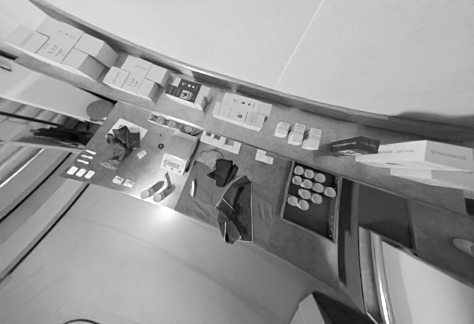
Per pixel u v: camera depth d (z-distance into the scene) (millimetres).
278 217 766
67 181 1479
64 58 411
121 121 914
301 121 405
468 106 309
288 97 380
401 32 217
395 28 214
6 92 1088
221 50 320
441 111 327
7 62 1137
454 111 323
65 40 422
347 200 800
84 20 436
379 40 226
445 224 727
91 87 436
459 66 249
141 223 1447
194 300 1309
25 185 1481
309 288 1322
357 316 1300
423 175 326
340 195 793
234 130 401
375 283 680
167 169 799
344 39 231
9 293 1388
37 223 1406
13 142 1193
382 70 264
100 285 1359
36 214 1422
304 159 378
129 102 426
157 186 814
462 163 273
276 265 1350
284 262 1355
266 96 408
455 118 339
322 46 246
